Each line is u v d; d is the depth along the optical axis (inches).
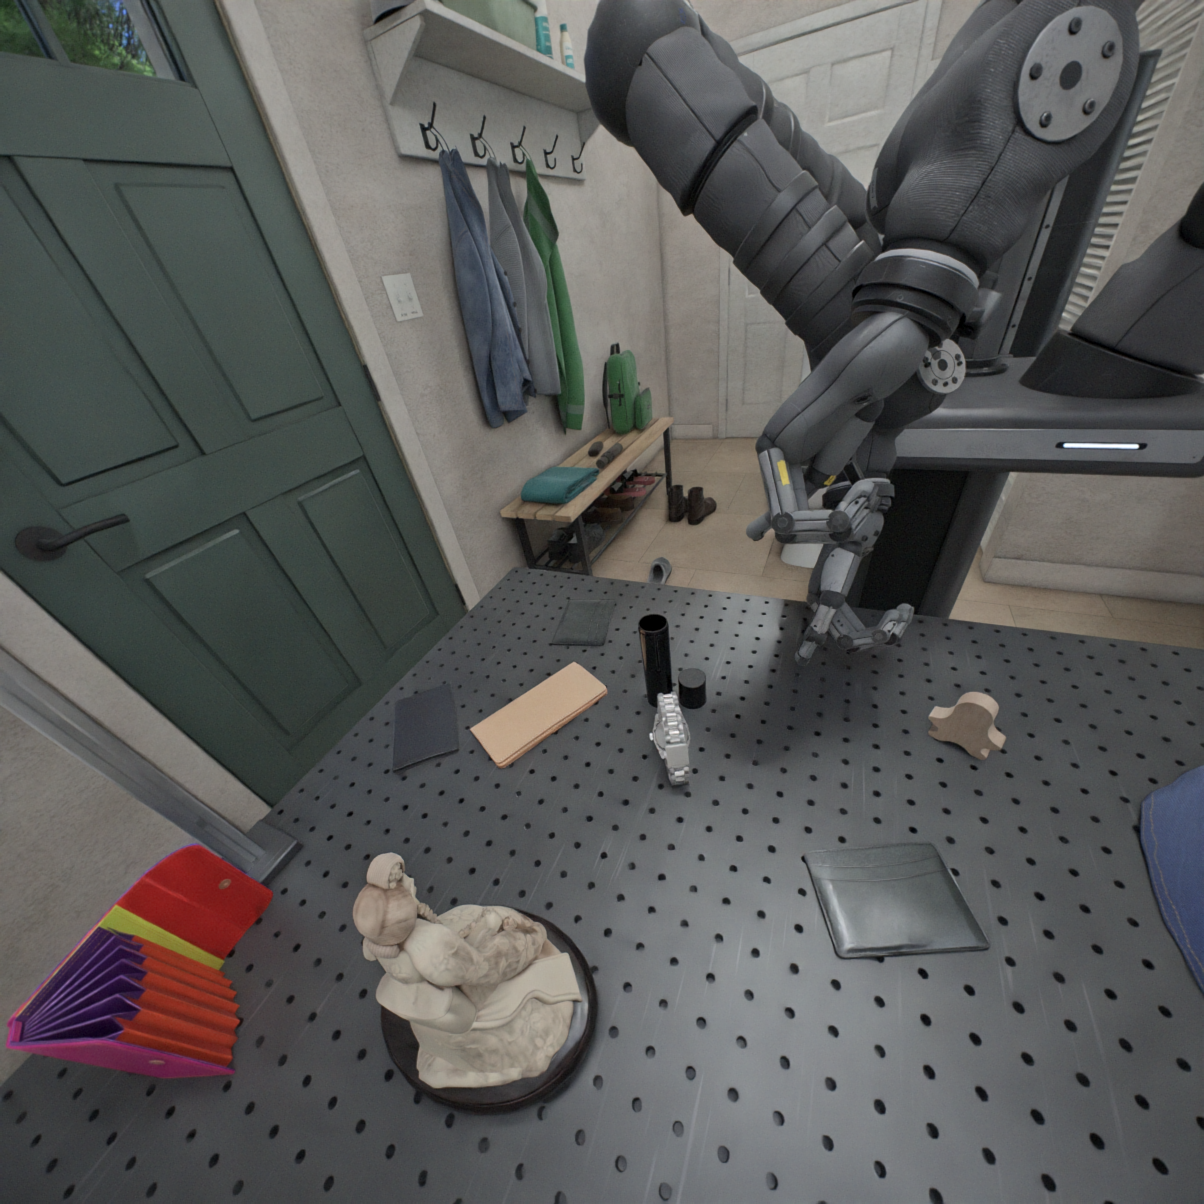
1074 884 12.18
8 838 31.54
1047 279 24.98
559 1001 10.56
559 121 71.97
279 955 13.55
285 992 12.75
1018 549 66.15
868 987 11.16
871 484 10.81
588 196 83.99
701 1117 9.80
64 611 32.69
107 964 10.29
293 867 15.75
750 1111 9.77
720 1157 9.59
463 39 47.17
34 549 30.69
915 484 33.99
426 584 64.39
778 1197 8.77
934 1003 10.73
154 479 36.18
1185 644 55.66
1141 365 18.88
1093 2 7.31
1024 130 7.98
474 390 66.39
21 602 30.20
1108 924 11.38
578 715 19.51
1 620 29.50
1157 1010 10.00
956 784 14.86
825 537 12.05
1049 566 65.33
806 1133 9.40
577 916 13.49
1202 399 18.53
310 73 40.70
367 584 55.90
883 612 21.93
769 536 90.31
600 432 103.50
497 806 16.60
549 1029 10.20
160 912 11.98
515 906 13.82
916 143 9.39
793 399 11.25
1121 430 19.22
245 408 41.24
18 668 9.97
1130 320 18.88
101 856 36.49
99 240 31.12
